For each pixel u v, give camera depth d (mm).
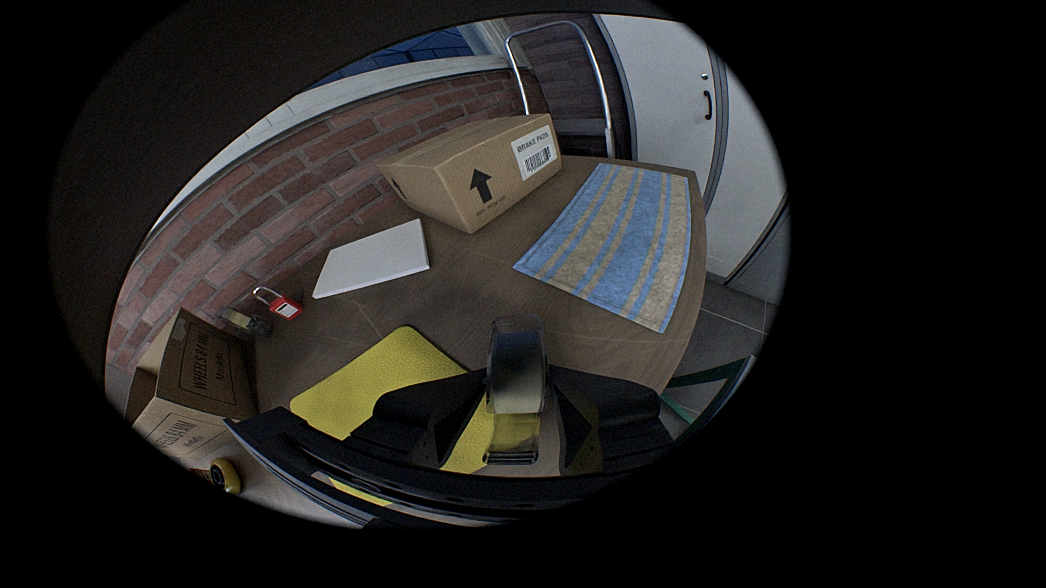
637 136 435
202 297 387
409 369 176
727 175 206
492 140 261
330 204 528
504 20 540
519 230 283
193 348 179
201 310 389
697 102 164
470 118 665
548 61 658
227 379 180
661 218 171
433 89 550
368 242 411
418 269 296
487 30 559
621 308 133
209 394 123
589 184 290
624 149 772
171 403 63
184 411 70
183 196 290
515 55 662
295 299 364
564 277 192
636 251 165
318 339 256
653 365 76
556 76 713
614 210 224
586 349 124
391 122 529
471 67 542
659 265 137
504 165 289
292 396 177
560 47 537
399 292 279
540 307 181
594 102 695
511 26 563
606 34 206
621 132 714
